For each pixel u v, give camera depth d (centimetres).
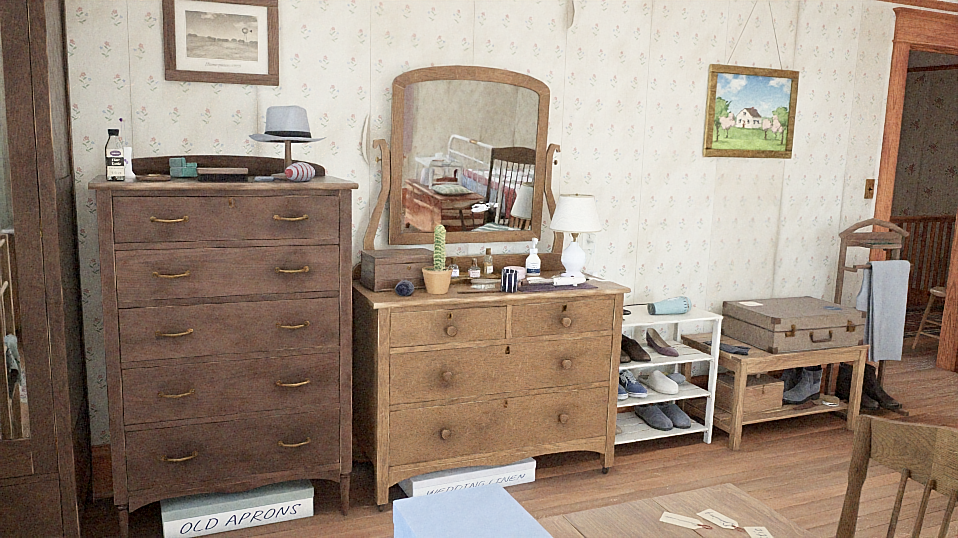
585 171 360.2
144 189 241.5
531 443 312.2
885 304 405.3
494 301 294.5
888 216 441.6
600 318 315.0
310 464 279.8
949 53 449.1
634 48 359.4
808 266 426.2
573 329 310.8
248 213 256.3
